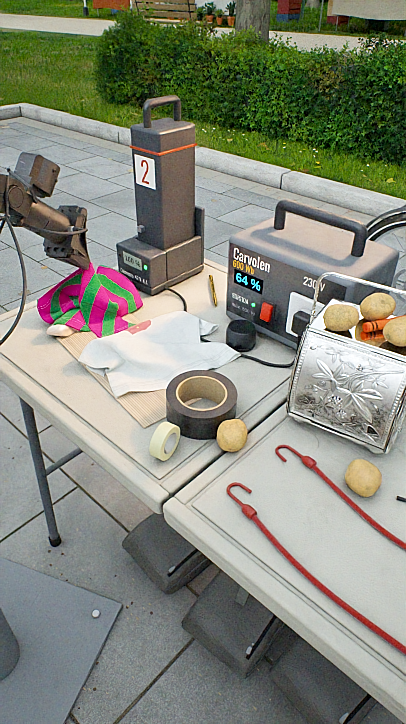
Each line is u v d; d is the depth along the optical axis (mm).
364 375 695
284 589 597
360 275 829
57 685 1152
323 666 1096
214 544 645
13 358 957
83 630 1252
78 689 1146
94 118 5383
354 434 749
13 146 4895
